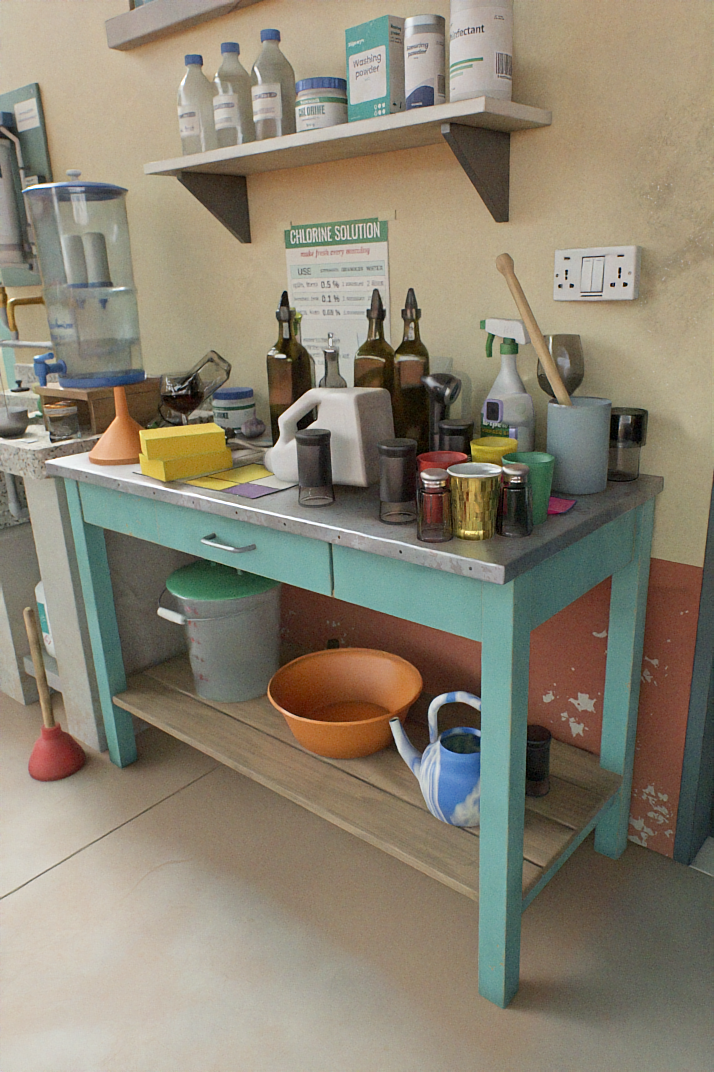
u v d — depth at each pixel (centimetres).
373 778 155.5
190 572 185.8
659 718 152.7
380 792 151.2
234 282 197.0
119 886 158.3
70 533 185.6
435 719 143.9
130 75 201.4
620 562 135.4
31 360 272.7
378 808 146.7
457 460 120.2
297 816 176.5
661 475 139.7
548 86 134.3
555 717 168.7
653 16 121.3
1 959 142.3
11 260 245.1
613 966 135.5
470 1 123.1
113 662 188.9
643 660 151.6
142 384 199.4
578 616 158.4
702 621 141.5
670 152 124.8
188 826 174.8
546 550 108.9
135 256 219.9
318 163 169.6
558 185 137.8
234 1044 124.6
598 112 130.2
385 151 156.6
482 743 115.7
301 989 133.7
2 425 199.9
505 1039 123.6
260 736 171.3
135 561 200.8
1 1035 127.8
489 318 153.5
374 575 121.6
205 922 148.5
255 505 131.8
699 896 149.6
